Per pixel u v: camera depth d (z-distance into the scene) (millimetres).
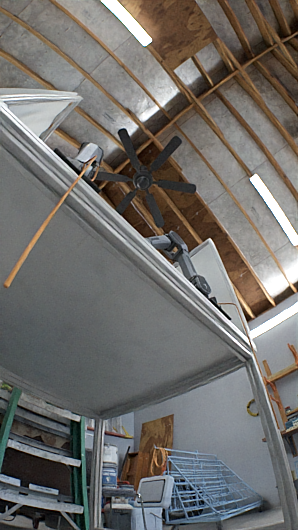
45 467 1093
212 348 793
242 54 2780
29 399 1202
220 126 3301
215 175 3384
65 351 772
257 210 3502
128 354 788
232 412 2997
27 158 380
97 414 1092
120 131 2732
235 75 2896
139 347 766
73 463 1100
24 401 1266
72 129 3056
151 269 534
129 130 3378
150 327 708
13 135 374
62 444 1283
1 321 680
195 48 2446
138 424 3923
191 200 3714
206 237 3810
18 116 600
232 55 2556
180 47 2398
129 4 1806
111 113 3069
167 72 2740
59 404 968
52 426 1297
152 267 535
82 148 787
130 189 3722
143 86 2730
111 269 578
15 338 731
